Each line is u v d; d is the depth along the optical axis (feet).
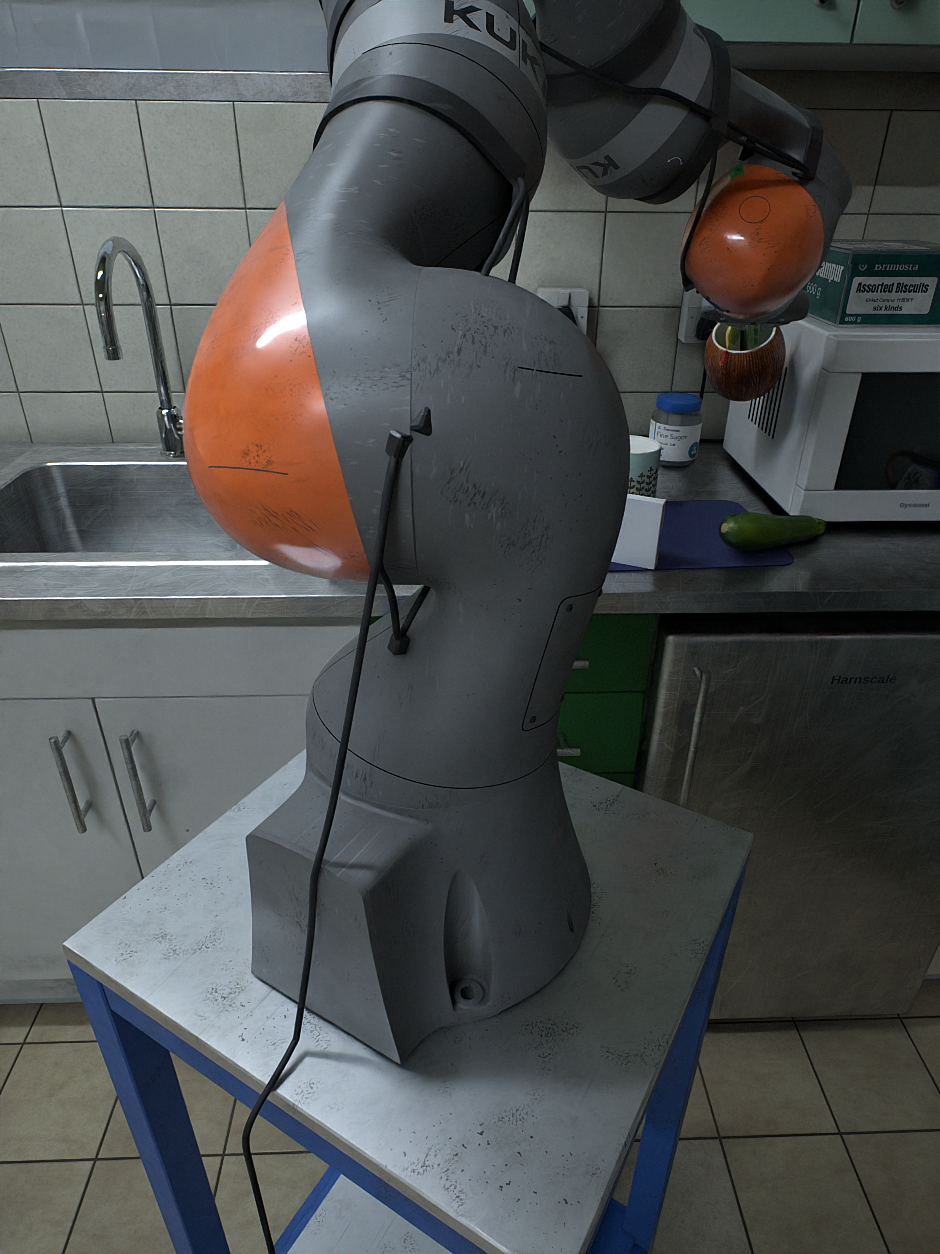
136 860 4.101
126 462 4.606
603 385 1.328
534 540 1.330
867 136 4.307
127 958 1.879
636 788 3.975
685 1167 4.172
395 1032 1.621
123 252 3.960
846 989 4.634
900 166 4.384
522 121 1.513
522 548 1.334
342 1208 3.061
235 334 1.305
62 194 4.302
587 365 1.303
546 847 1.774
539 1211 1.434
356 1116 1.573
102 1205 3.996
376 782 1.576
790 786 3.838
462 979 1.798
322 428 1.228
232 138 4.204
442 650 1.501
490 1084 1.630
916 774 3.829
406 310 1.237
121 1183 4.083
